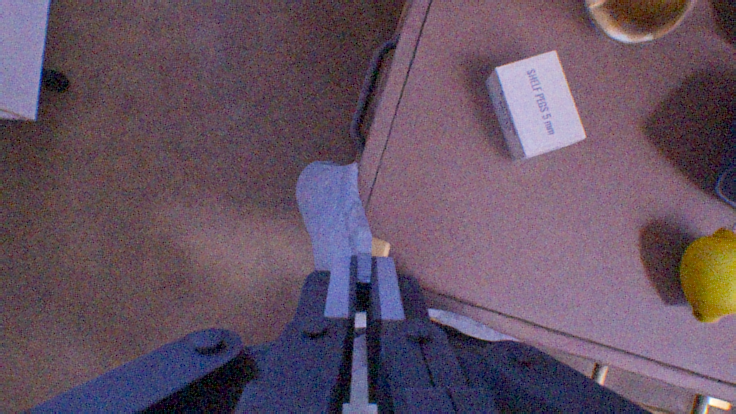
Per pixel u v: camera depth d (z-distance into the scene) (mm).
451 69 345
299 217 958
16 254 936
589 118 346
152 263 943
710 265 299
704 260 303
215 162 961
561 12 351
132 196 951
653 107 348
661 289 338
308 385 59
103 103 964
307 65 982
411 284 113
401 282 114
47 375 920
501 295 334
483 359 83
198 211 953
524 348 76
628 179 343
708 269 300
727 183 330
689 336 336
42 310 930
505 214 339
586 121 345
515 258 336
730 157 305
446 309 332
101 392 61
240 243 951
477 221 338
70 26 974
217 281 944
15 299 930
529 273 336
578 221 340
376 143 340
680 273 325
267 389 57
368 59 986
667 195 343
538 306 334
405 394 59
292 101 975
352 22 991
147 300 937
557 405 65
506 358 75
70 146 955
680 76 350
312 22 989
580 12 352
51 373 921
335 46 987
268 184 961
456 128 342
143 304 936
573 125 316
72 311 931
